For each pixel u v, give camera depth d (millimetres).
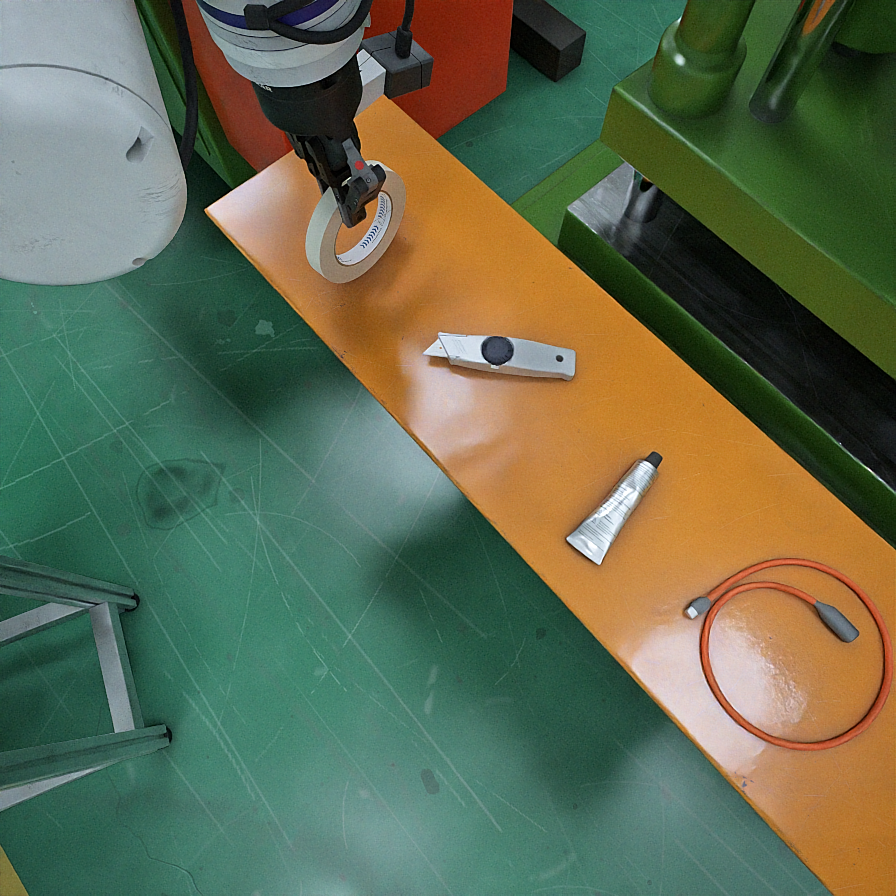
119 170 240
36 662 1319
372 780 1238
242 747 1261
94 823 1222
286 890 1181
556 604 1340
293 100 429
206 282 1608
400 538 1390
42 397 1512
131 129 232
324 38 374
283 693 1292
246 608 1347
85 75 222
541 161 1714
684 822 1207
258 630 1332
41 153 223
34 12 223
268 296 1592
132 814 1226
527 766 1242
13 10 219
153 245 279
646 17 1878
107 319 1578
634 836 1201
